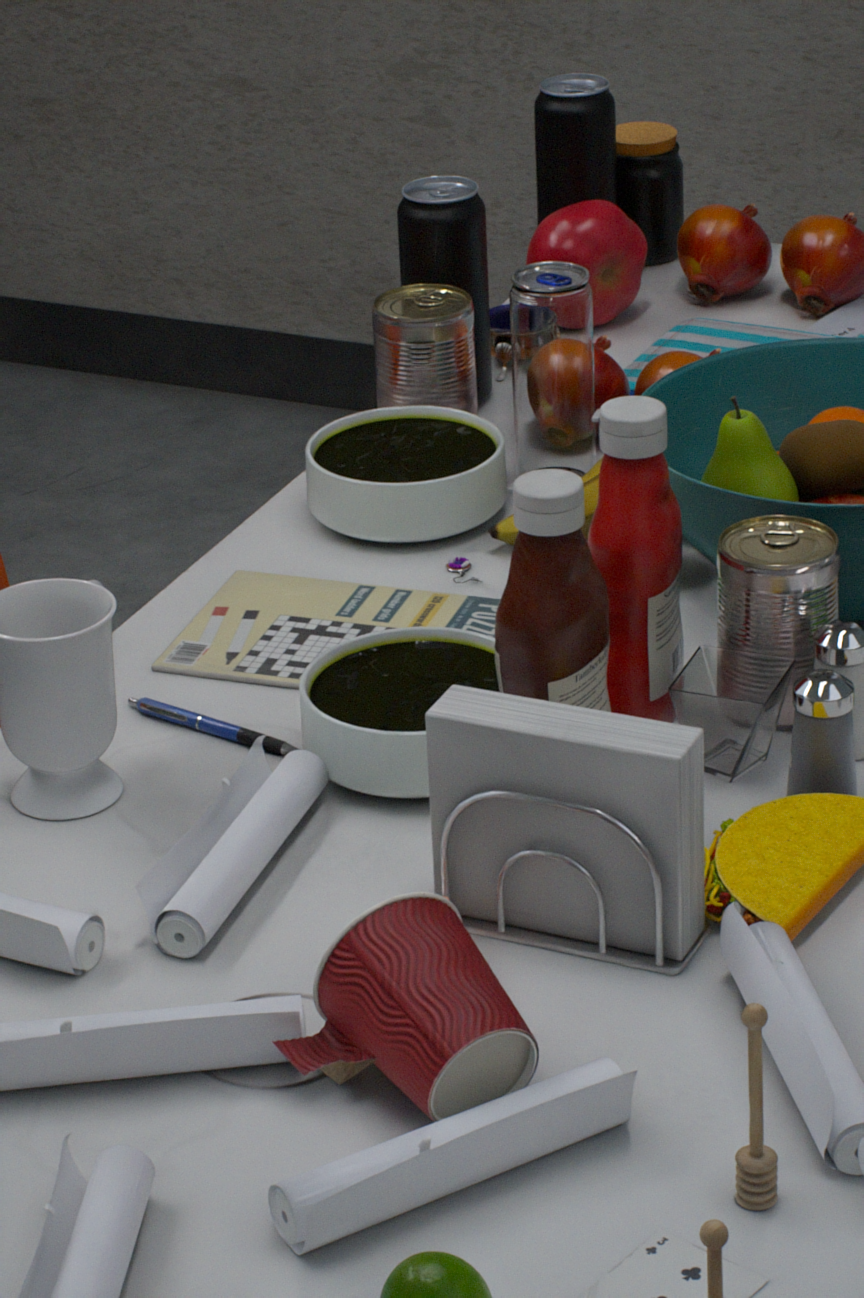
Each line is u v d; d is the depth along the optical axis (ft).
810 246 8.205
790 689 6.262
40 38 14.005
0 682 6.021
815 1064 5.031
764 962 5.302
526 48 12.990
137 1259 4.899
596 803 5.476
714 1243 4.315
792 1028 5.142
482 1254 4.869
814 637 6.119
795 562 6.175
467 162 13.346
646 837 5.462
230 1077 5.325
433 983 5.104
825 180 12.672
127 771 6.288
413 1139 4.975
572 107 8.298
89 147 14.149
